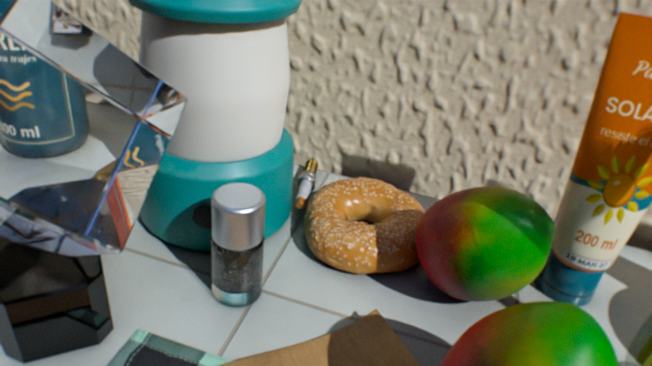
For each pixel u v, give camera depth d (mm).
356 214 344
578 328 163
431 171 398
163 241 320
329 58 379
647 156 255
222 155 287
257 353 253
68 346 236
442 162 392
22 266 228
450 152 386
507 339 172
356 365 245
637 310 305
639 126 251
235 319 271
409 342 268
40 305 217
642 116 249
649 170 257
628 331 289
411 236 309
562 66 330
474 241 244
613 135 257
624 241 280
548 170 368
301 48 382
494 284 253
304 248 328
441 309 292
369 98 385
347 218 340
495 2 324
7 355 232
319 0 359
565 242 289
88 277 227
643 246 373
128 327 259
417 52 356
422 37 350
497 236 239
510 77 344
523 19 324
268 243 328
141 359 241
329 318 278
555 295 305
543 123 353
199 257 310
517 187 382
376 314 266
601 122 258
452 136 379
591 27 314
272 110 290
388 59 365
